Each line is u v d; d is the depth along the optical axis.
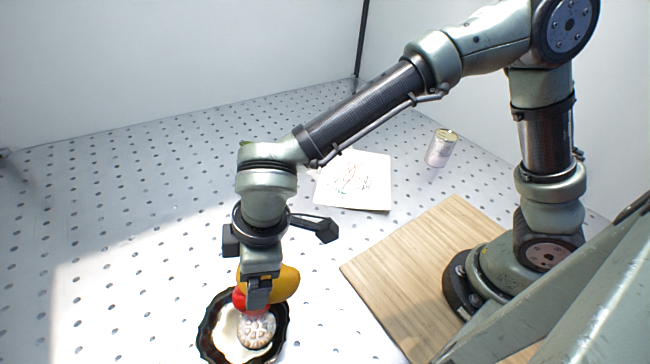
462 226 0.692
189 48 0.902
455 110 1.028
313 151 0.247
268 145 0.247
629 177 0.696
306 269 0.584
